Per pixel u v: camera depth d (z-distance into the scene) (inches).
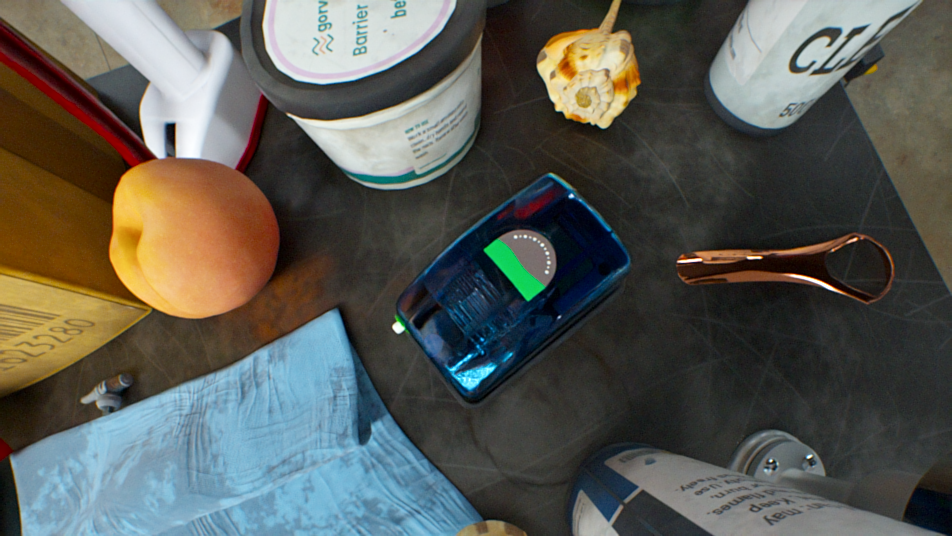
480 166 7.18
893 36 43.49
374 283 7.17
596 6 7.29
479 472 6.80
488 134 7.22
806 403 6.41
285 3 4.59
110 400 7.05
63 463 7.45
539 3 7.40
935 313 6.30
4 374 7.03
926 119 42.41
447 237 7.12
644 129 7.00
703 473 3.58
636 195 6.92
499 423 6.83
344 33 4.46
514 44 7.35
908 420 6.20
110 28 5.10
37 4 54.26
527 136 7.16
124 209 4.62
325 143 5.69
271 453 6.40
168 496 6.15
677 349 6.68
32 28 54.10
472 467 6.81
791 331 6.52
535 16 7.38
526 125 7.18
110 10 5.01
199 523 7.11
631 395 6.69
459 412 6.89
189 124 6.13
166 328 7.52
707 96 6.91
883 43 43.52
